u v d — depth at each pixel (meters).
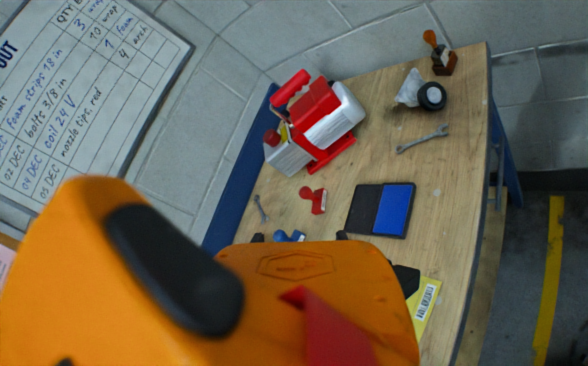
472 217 0.448
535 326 0.854
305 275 0.131
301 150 0.732
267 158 0.750
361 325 0.084
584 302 0.756
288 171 0.785
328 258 0.151
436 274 0.449
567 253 0.879
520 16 0.491
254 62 0.991
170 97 0.809
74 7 0.606
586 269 0.799
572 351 0.710
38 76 0.562
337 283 0.122
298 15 0.738
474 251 0.422
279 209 0.823
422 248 0.489
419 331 0.420
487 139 0.486
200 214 0.866
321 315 0.055
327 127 0.689
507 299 0.980
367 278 0.127
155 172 0.780
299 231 0.700
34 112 0.561
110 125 0.690
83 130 0.644
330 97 0.639
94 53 0.654
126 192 0.058
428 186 0.535
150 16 0.747
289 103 1.068
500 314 0.973
